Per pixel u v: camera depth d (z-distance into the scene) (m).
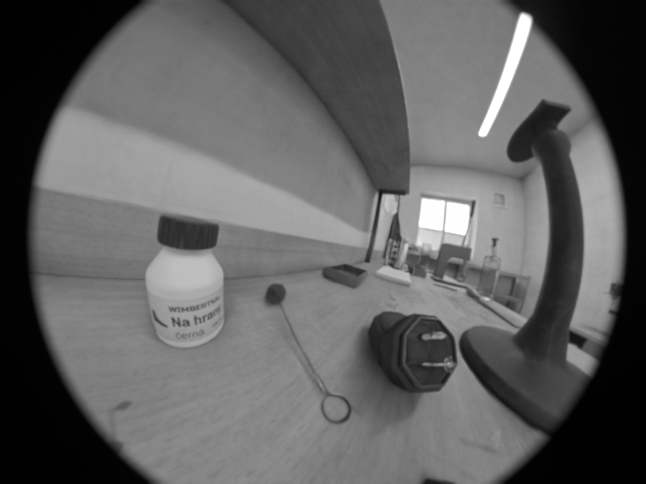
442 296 0.255
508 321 0.091
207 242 0.058
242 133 0.135
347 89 0.182
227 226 0.137
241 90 0.103
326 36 0.074
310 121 0.227
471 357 0.052
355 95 0.193
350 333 0.107
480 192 1.156
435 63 0.339
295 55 0.111
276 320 0.103
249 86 0.108
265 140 0.167
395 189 0.613
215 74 0.065
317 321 0.118
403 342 0.053
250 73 0.097
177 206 0.095
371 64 0.114
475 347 0.056
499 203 0.954
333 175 0.342
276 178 0.206
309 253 0.285
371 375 0.060
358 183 0.489
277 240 0.209
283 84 0.146
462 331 0.102
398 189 0.601
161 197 0.077
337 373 0.060
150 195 0.066
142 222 0.055
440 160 1.443
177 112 0.058
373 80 0.146
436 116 0.827
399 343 0.056
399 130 0.257
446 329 0.053
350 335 0.104
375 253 0.890
